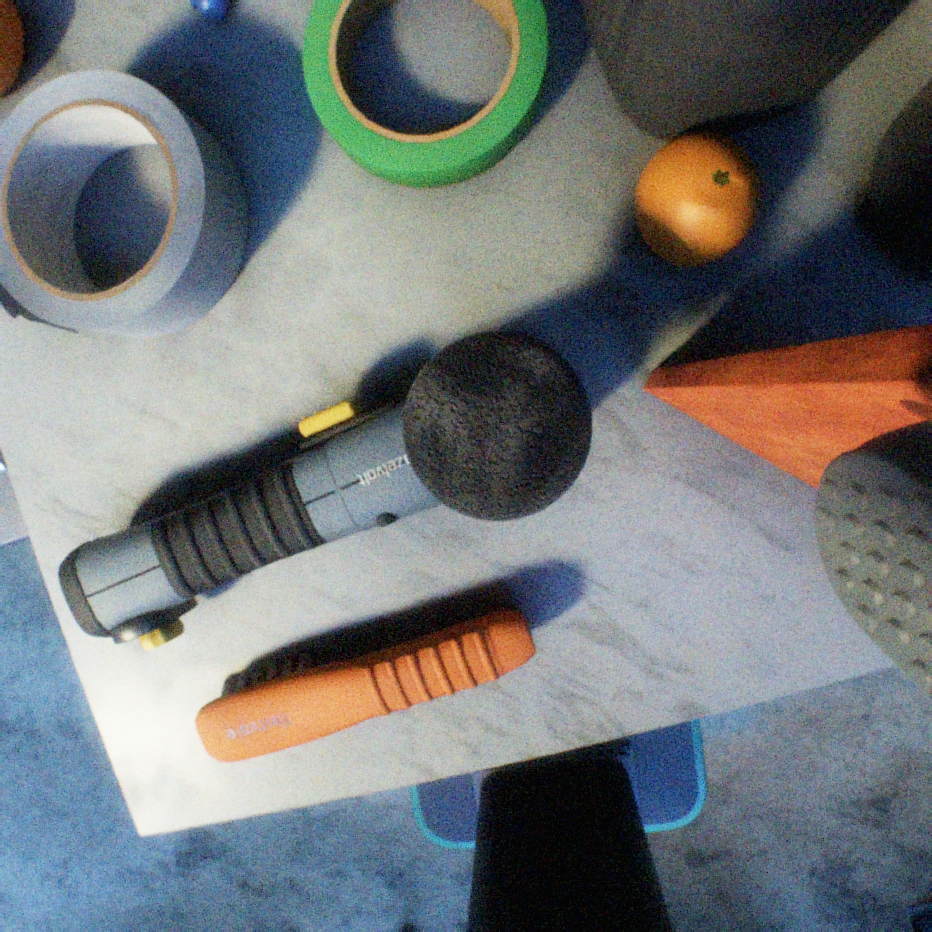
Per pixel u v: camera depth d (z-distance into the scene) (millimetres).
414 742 317
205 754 332
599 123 279
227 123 299
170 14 298
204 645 326
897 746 1158
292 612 318
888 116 263
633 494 293
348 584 313
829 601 286
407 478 255
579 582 300
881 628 68
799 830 1195
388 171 274
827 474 71
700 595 293
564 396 199
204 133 276
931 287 268
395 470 255
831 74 236
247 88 297
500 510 204
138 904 1395
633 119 271
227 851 1351
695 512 290
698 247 242
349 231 297
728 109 239
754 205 237
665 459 290
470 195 289
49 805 1398
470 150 264
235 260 298
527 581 303
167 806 338
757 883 1216
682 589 294
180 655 328
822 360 120
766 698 294
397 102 289
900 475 59
